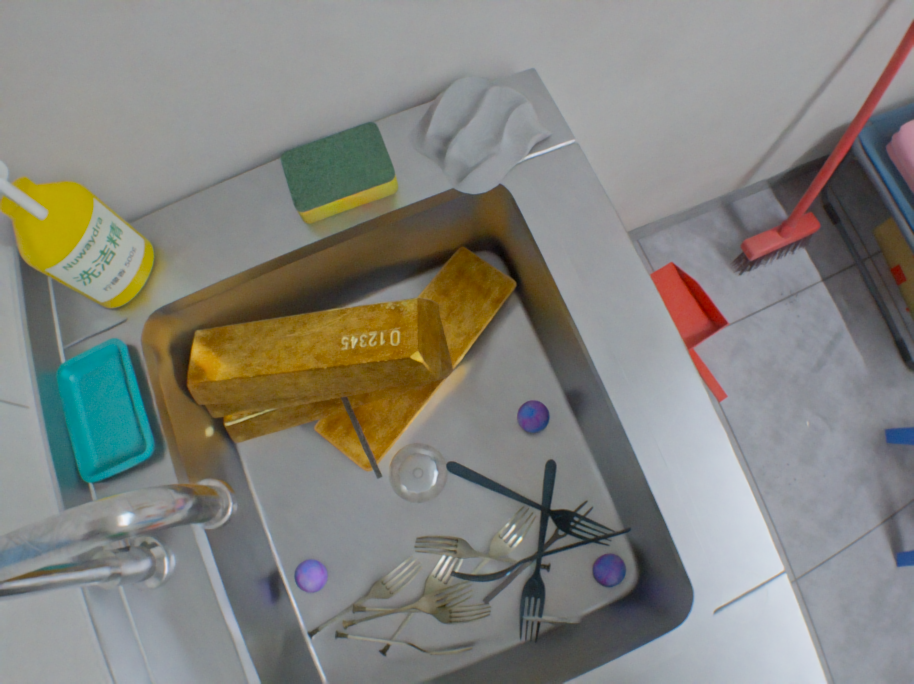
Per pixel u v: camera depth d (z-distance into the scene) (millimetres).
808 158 1334
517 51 584
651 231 1371
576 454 663
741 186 1334
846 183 1434
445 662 605
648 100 784
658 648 438
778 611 443
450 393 683
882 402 1279
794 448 1257
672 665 435
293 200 511
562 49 608
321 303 683
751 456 1255
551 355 672
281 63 474
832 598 1164
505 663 560
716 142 1019
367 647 610
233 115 507
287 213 542
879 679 1104
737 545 460
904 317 1334
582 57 635
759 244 1271
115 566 394
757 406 1285
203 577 457
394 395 648
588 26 585
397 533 643
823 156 1365
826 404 1282
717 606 447
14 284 474
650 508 511
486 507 649
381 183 518
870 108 876
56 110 403
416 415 639
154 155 506
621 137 861
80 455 470
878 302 1331
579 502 649
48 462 434
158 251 535
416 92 586
